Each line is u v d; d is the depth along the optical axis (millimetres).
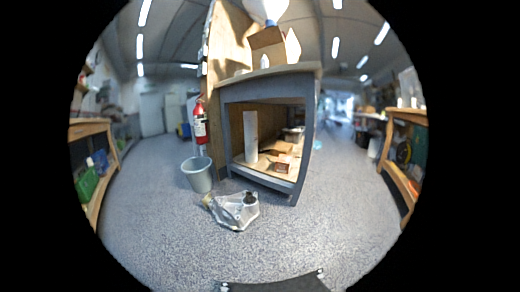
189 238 343
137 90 2307
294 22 1174
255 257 276
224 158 962
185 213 525
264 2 365
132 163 1033
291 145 1060
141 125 2799
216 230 441
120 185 484
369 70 1555
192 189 793
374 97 2059
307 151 474
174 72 3403
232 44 775
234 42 786
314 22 955
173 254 196
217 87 724
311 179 858
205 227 450
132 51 796
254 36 507
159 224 355
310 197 645
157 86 3059
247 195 518
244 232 440
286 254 268
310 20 940
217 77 753
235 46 812
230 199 574
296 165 806
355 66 1958
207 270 171
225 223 457
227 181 943
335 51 1716
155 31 746
